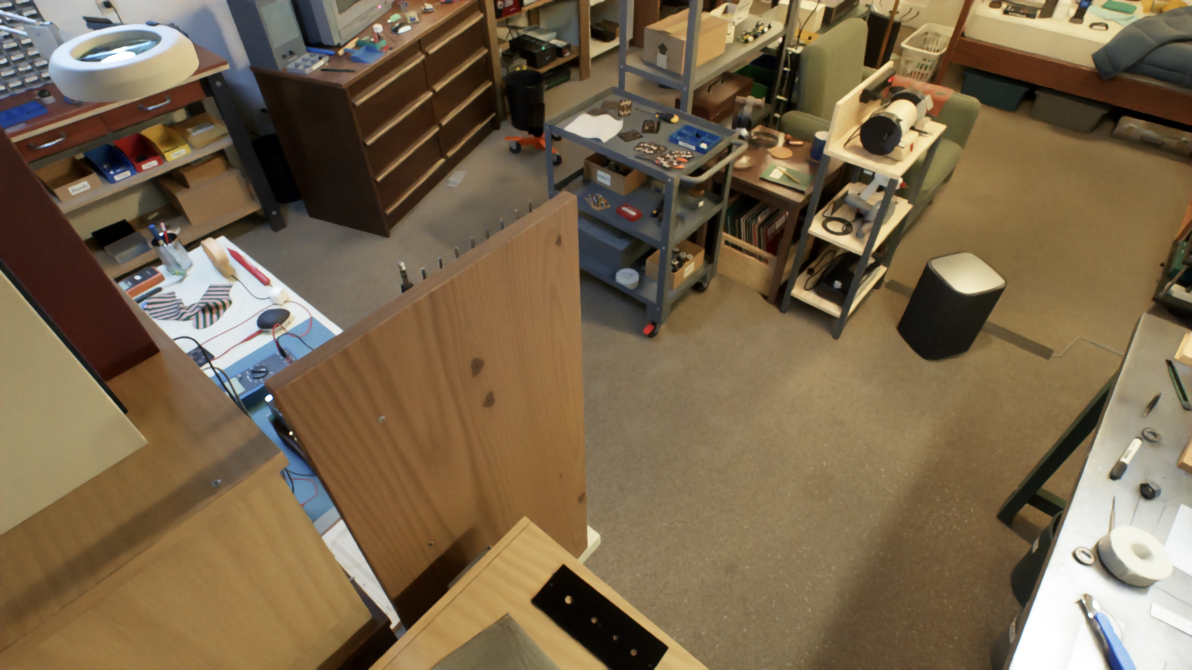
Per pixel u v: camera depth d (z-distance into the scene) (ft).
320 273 10.061
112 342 1.869
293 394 1.675
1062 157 12.343
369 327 1.788
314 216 11.051
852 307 8.831
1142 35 11.529
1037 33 12.466
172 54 3.405
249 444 1.753
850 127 7.784
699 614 6.371
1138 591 3.687
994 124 13.261
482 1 11.468
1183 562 3.799
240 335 5.444
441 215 11.128
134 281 5.810
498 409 2.488
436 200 11.449
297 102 9.391
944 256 8.371
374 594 3.425
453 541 2.700
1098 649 3.469
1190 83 11.272
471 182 11.851
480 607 2.382
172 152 9.279
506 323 2.263
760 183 8.510
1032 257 10.235
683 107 8.351
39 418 1.512
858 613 6.369
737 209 9.371
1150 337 5.095
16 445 1.501
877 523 7.043
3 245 1.567
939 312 8.194
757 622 6.314
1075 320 9.234
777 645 6.163
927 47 16.017
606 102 8.586
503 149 12.673
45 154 8.042
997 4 12.994
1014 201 11.323
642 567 6.711
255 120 11.221
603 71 15.151
